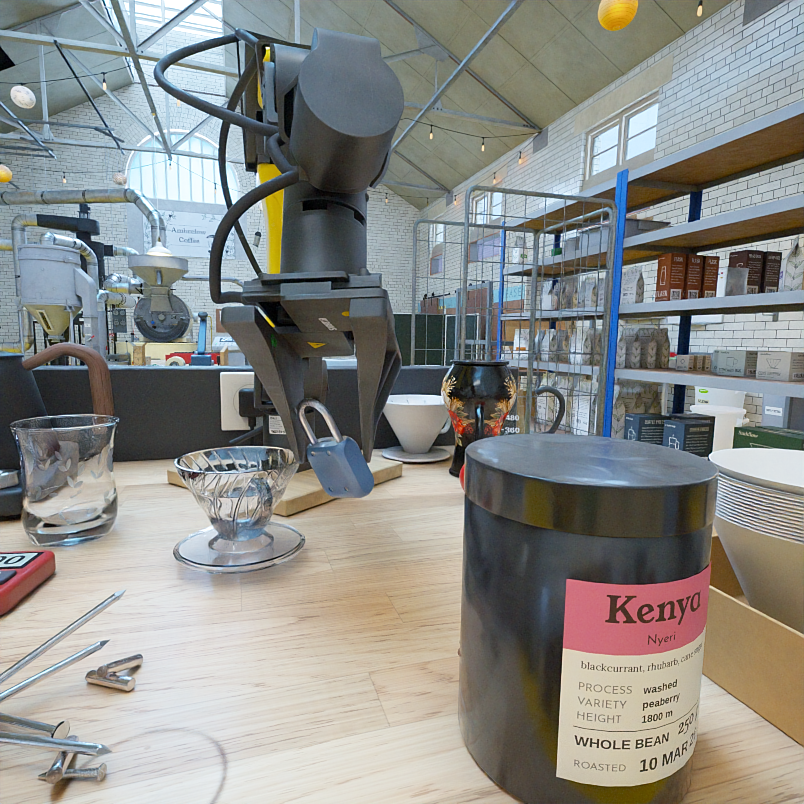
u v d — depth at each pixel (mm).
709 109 6170
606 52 7286
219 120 15175
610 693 189
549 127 9224
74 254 8608
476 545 218
